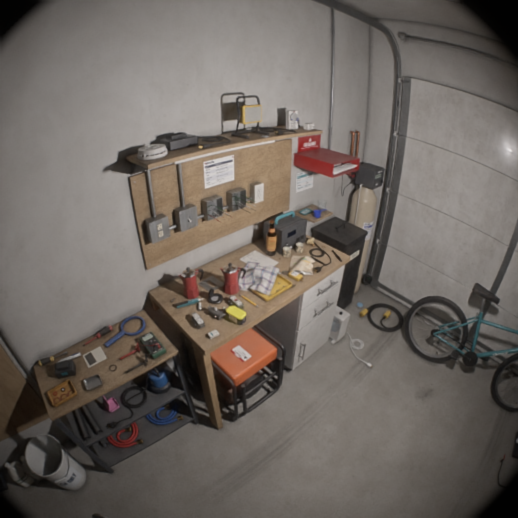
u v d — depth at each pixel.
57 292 1.287
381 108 2.267
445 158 1.978
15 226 1.013
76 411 1.420
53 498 1.224
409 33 1.670
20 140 0.876
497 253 1.884
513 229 1.695
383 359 2.332
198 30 1.149
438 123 1.889
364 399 2.033
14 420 1.259
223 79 1.393
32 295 1.188
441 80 1.708
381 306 2.851
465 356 1.917
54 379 1.242
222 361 1.783
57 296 1.294
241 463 1.667
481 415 1.699
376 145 2.483
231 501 1.437
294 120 1.662
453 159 1.924
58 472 1.167
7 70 0.672
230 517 1.341
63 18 0.708
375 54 2.022
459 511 1.090
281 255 1.969
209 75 1.330
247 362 1.778
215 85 1.383
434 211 2.257
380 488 1.423
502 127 1.454
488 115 1.507
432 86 1.766
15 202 0.973
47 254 1.180
